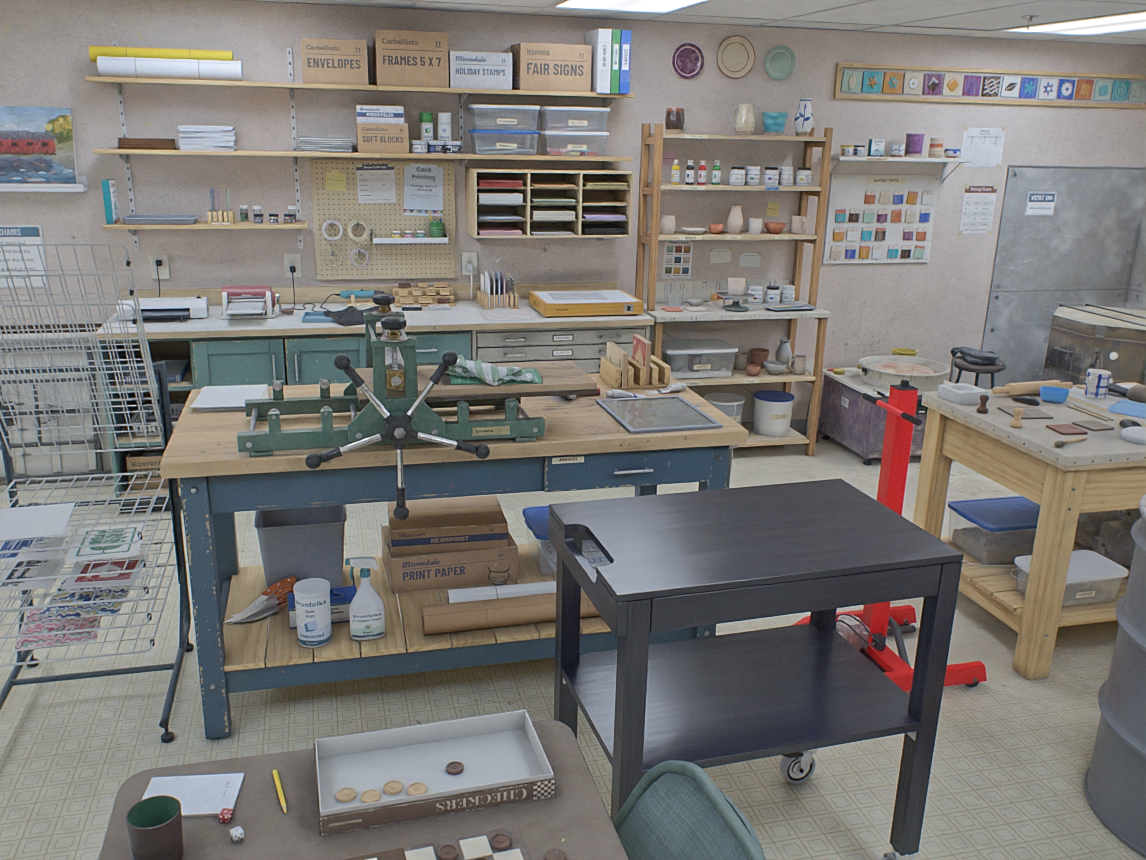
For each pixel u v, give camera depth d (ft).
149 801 4.877
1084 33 17.430
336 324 15.096
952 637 12.050
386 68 15.360
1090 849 8.510
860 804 9.014
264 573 10.822
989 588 11.804
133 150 14.793
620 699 6.635
